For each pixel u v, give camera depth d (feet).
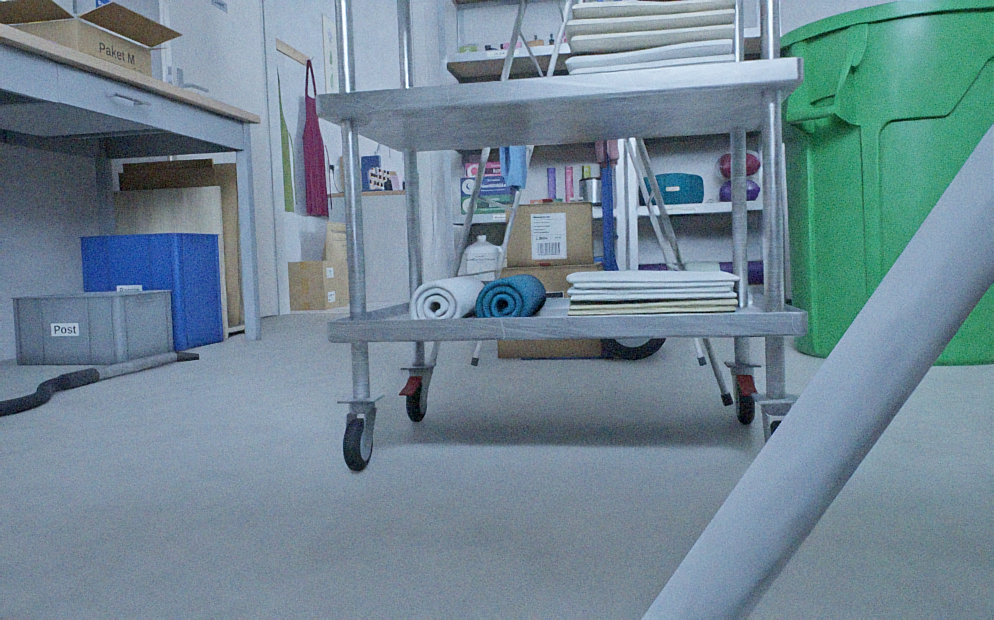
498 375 6.287
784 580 2.303
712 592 0.661
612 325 3.334
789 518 0.645
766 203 3.311
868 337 0.637
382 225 17.857
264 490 3.392
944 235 0.621
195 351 8.849
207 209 10.250
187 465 3.861
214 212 10.235
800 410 0.660
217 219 10.233
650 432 4.186
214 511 3.132
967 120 5.801
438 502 3.131
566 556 2.538
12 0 6.935
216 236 9.748
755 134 12.534
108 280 9.065
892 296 0.634
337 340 3.563
